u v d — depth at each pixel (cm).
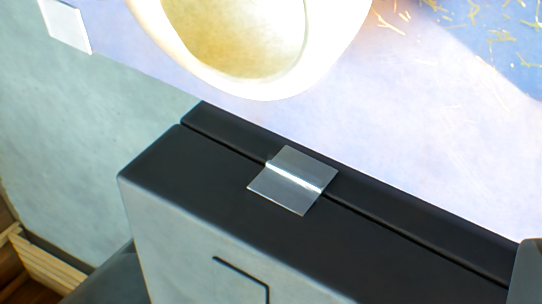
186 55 30.9
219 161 68.5
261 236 62.8
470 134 35.9
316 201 66.8
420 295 61.1
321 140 42.4
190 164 67.6
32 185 244.4
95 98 179.9
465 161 37.5
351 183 69.3
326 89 39.0
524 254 8.6
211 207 64.2
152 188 64.7
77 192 228.6
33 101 198.7
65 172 222.2
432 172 39.4
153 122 173.7
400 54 34.5
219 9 32.6
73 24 46.9
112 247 247.4
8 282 291.2
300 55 27.1
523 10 29.4
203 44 31.5
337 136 41.4
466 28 31.5
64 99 188.6
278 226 63.9
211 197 65.1
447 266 63.9
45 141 213.5
